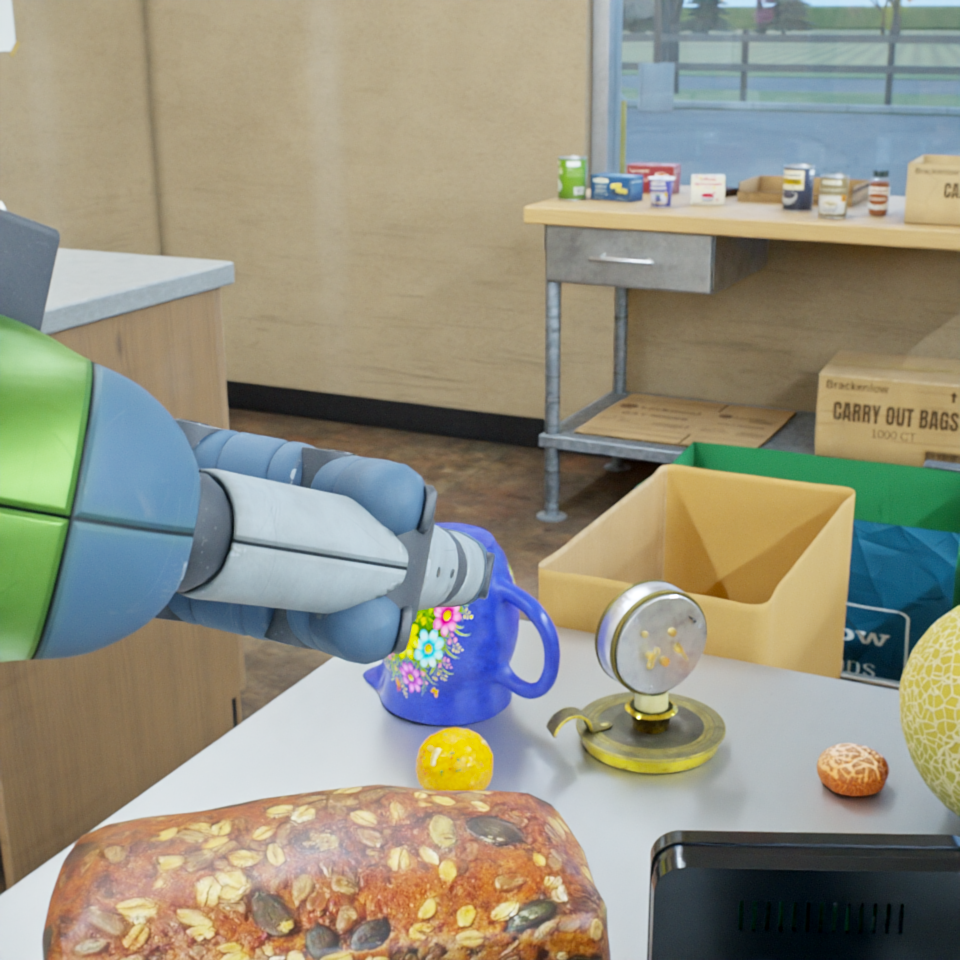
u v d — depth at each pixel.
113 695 2.398
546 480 3.948
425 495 0.271
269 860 0.616
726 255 3.638
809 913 0.522
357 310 4.781
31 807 2.251
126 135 4.822
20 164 4.407
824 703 1.020
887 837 0.535
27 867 2.261
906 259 3.950
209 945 0.578
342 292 4.787
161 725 2.528
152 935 0.577
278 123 4.712
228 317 5.023
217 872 0.605
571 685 1.051
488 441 4.697
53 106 4.500
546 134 4.311
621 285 3.658
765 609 1.092
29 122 4.417
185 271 2.425
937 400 3.542
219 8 4.687
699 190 3.691
